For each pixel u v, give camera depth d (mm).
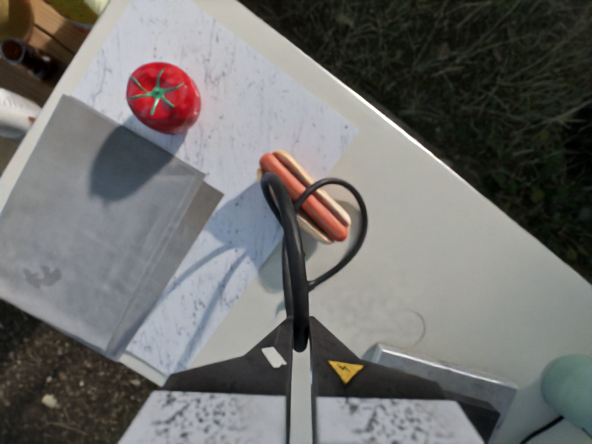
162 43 265
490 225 303
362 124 285
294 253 109
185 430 55
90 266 282
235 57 269
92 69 265
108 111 270
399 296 308
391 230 299
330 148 283
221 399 63
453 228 301
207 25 265
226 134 277
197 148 277
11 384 1005
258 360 82
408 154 290
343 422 57
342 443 52
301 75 277
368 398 65
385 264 303
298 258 108
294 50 274
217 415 59
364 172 290
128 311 290
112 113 270
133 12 260
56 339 993
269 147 280
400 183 293
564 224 963
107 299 286
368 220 296
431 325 313
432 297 309
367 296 306
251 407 61
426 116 899
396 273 304
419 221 299
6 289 278
